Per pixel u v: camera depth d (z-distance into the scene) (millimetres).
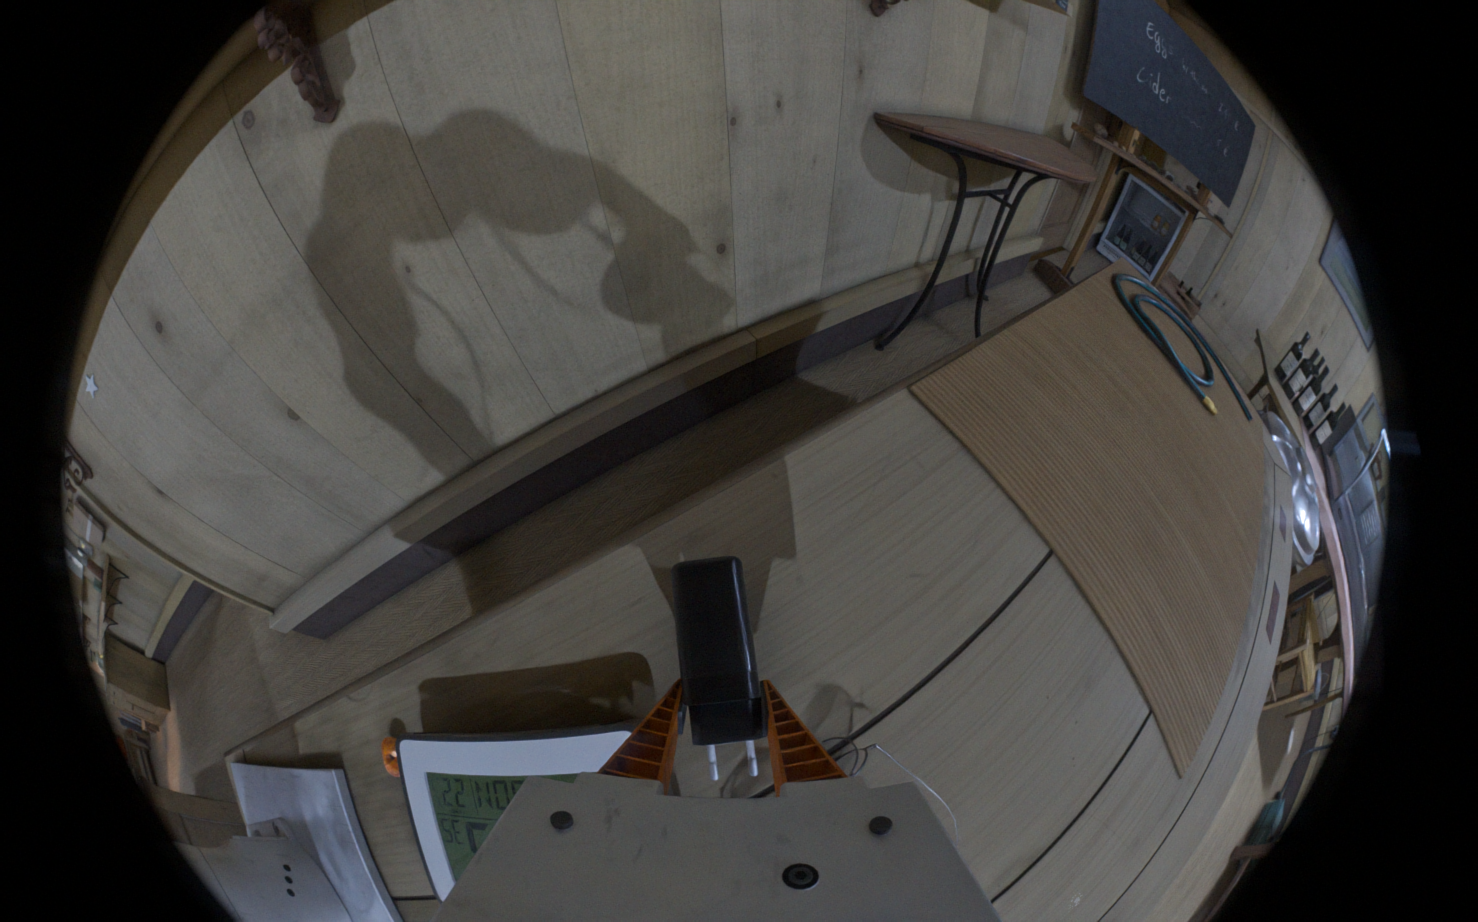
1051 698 192
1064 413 298
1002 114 772
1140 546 228
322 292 409
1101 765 156
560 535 1132
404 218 429
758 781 191
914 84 622
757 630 236
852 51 513
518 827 67
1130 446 277
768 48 470
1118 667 190
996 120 791
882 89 619
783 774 113
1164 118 490
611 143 531
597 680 224
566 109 440
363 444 672
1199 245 1238
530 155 476
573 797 83
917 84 624
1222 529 217
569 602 249
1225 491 236
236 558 534
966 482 276
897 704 209
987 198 1115
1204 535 220
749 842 72
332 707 199
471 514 1014
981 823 158
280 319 373
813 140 694
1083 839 128
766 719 157
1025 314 374
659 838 72
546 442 955
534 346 788
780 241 908
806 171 761
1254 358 1122
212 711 629
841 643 229
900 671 217
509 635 238
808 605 242
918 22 453
